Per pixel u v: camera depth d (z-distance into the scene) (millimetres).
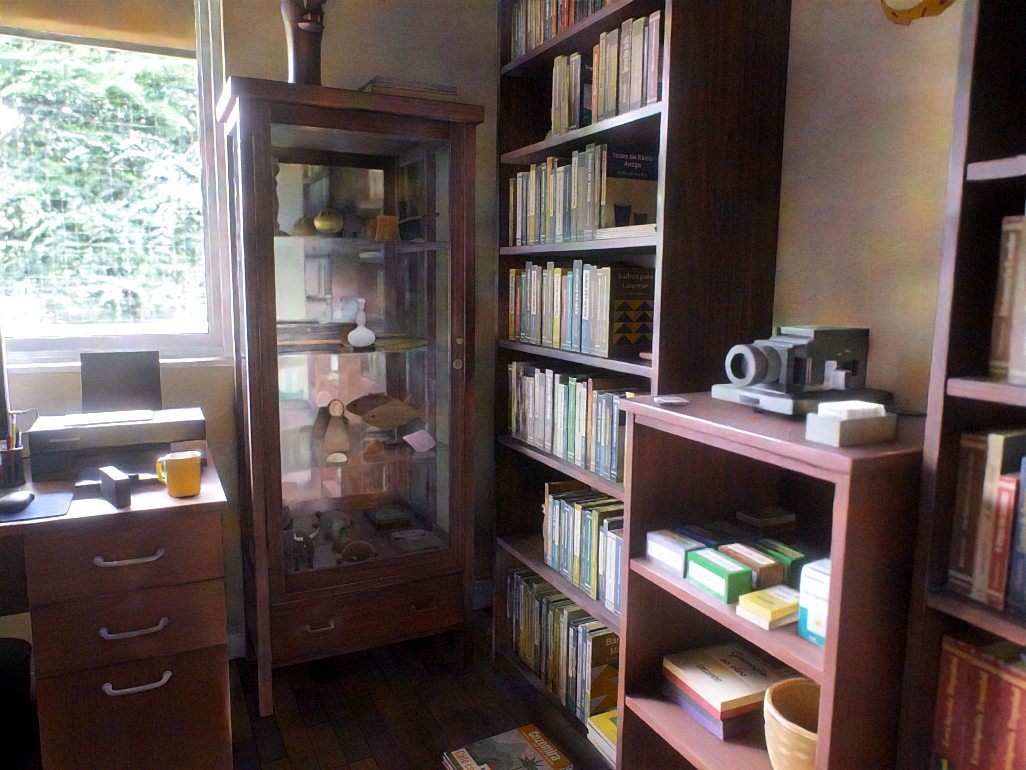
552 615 2098
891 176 1413
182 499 1773
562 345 1983
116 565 1663
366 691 2302
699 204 1545
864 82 1456
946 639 1046
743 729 1421
